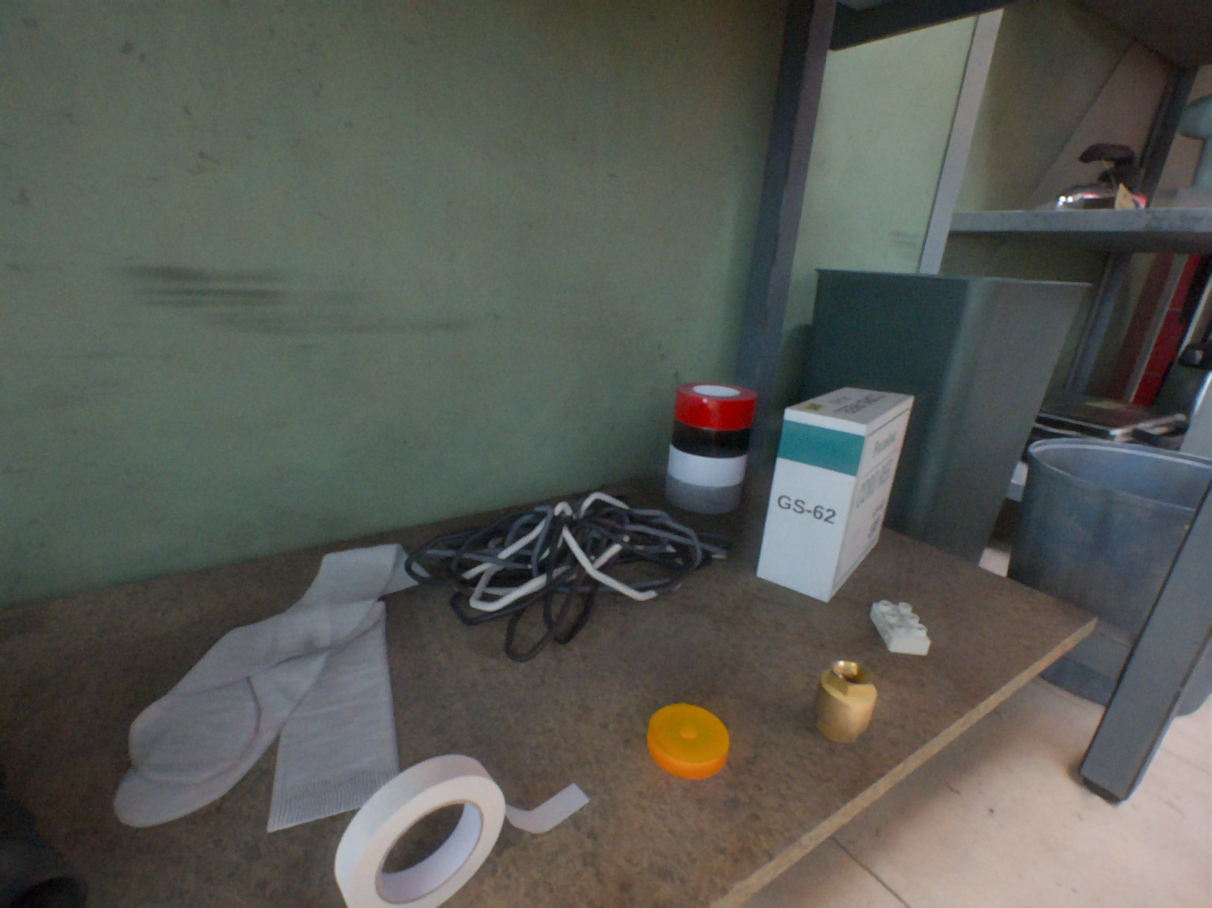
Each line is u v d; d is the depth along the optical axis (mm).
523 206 638
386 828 245
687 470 714
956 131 989
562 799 338
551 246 671
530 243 656
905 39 873
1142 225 823
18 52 407
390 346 609
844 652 480
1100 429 1011
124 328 486
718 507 721
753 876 303
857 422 491
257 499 586
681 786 351
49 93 421
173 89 456
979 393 761
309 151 516
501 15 565
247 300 527
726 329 864
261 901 279
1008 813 556
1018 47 1031
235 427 555
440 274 613
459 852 286
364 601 491
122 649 439
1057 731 659
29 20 405
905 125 935
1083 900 482
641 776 356
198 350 519
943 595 572
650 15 646
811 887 481
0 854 250
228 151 486
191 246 493
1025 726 664
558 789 345
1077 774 604
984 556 1054
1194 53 1291
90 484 508
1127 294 1697
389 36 521
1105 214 853
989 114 1048
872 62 851
